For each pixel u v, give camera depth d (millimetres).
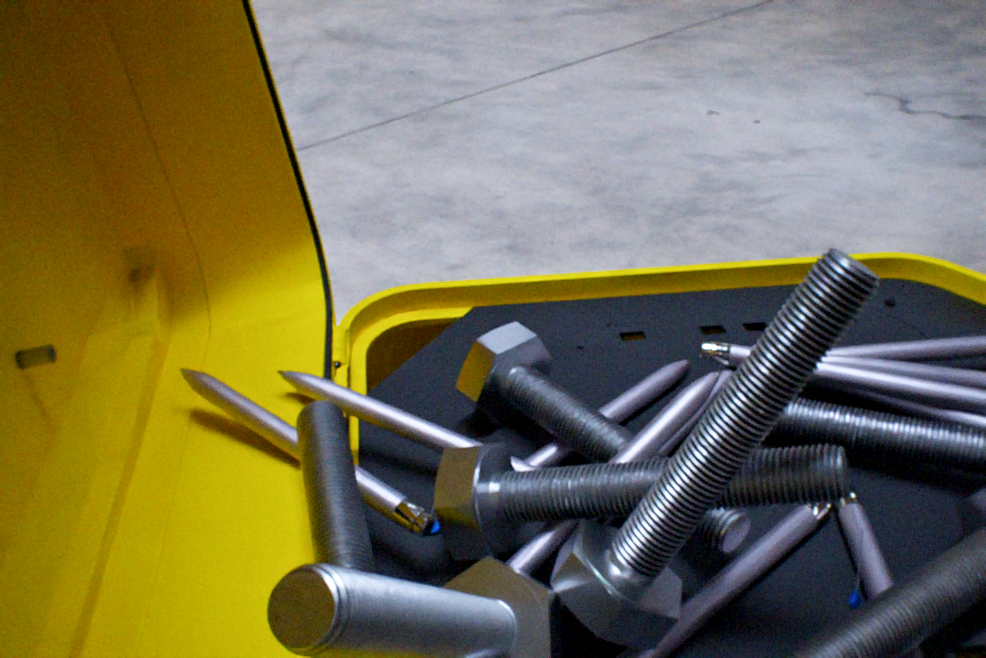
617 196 921
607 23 1434
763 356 271
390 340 498
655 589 300
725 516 329
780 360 267
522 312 491
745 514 331
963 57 1283
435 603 232
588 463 392
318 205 909
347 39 1372
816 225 867
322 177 964
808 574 341
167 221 450
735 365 423
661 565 297
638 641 294
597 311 492
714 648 314
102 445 380
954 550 315
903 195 919
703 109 1121
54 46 402
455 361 454
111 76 412
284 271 465
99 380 403
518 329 407
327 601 186
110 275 437
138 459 383
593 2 1539
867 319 483
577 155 1007
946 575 304
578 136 1052
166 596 318
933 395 403
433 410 423
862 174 961
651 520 290
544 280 498
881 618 291
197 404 408
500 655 287
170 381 426
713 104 1135
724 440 277
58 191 408
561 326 480
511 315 489
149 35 405
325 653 189
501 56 1300
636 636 293
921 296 502
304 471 328
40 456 349
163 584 323
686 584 337
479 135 1057
